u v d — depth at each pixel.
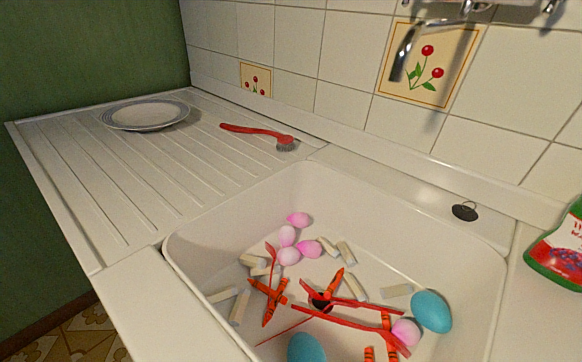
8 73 0.657
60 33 0.695
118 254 0.370
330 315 0.435
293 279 0.525
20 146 0.581
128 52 0.830
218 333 0.284
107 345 1.018
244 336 0.433
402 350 0.405
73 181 0.498
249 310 0.469
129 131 0.687
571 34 0.340
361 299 0.478
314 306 0.480
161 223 0.423
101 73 0.801
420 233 0.485
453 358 0.344
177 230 0.405
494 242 0.417
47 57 0.697
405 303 0.496
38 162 0.539
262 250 0.581
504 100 0.414
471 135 0.464
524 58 0.379
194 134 0.693
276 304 0.470
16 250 0.841
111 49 0.794
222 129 0.721
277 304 0.473
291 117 0.726
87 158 0.565
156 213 0.442
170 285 0.327
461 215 0.453
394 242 0.531
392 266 0.557
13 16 0.623
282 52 0.669
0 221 0.777
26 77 0.684
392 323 0.464
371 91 0.554
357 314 0.474
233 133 0.710
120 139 0.646
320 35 0.578
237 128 0.693
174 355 0.265
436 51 0.446
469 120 0.458
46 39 0.681
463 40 0.416
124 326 0.285
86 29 0.731
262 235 0.599
